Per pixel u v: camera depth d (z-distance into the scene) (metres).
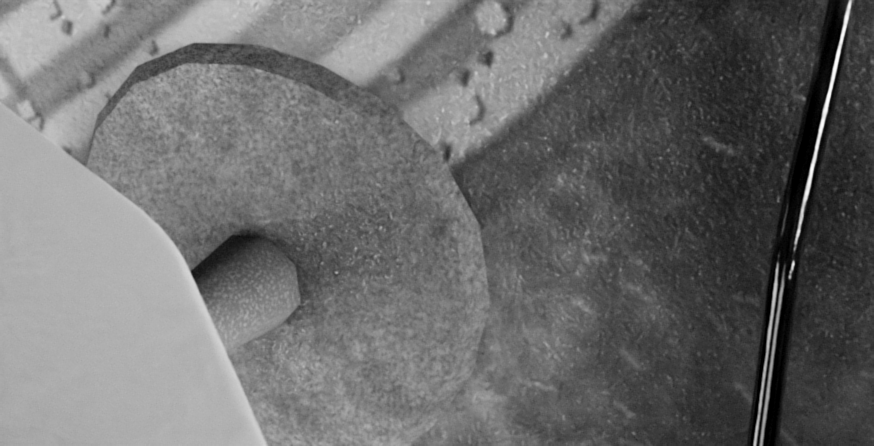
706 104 0.289
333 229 0.325
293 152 0.325
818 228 0.287
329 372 0.336
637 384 0.311
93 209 0.072
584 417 0.318
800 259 0.255
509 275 0.316
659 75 0.292
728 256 0.296
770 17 0.280
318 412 0.340
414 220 0.317
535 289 0.314
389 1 0.311
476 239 0.316
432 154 0.315
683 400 0.308
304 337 0.336
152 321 0.065
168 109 0.335
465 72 0.308
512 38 0.302
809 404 0.297
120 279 0.067
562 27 0.297
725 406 0.304
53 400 0.060
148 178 0.342
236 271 0.324
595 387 0.315
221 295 0.318
